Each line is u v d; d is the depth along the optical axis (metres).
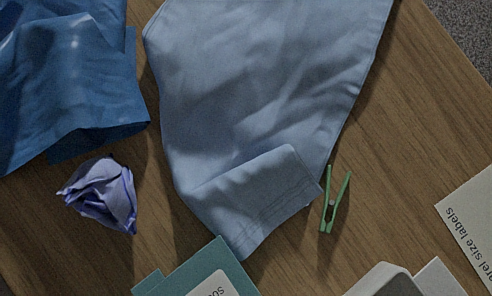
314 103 0.557
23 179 0.559
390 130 0.562
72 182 0.517
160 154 0.561
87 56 0.521
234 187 0.531
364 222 0.555
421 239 0.553
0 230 0.555
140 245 0.553
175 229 0.555
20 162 0.531
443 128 0.562
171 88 0.539
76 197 0.506
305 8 0.549
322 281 0.550
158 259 0.552
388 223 0.555
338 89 0.557
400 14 0.572
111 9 0.546
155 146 0.561
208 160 0.555
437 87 0.566
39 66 0.535
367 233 0.554
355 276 0.550
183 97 0.540
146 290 0.518
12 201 0.557
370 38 0.558
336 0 0.564
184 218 0.556
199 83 0.540
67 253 0.553
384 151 0.560
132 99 0.543
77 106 0.503
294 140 0.551
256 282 0.550
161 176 0.559
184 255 0.553
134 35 0.569
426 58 0.568
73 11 0.544
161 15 0.550
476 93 0.565
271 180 0.535
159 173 0.559
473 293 0.549
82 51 0.517
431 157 0.560
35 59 0.536
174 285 0.517
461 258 0.552
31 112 0.539
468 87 0.565
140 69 0.568
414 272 0.551
